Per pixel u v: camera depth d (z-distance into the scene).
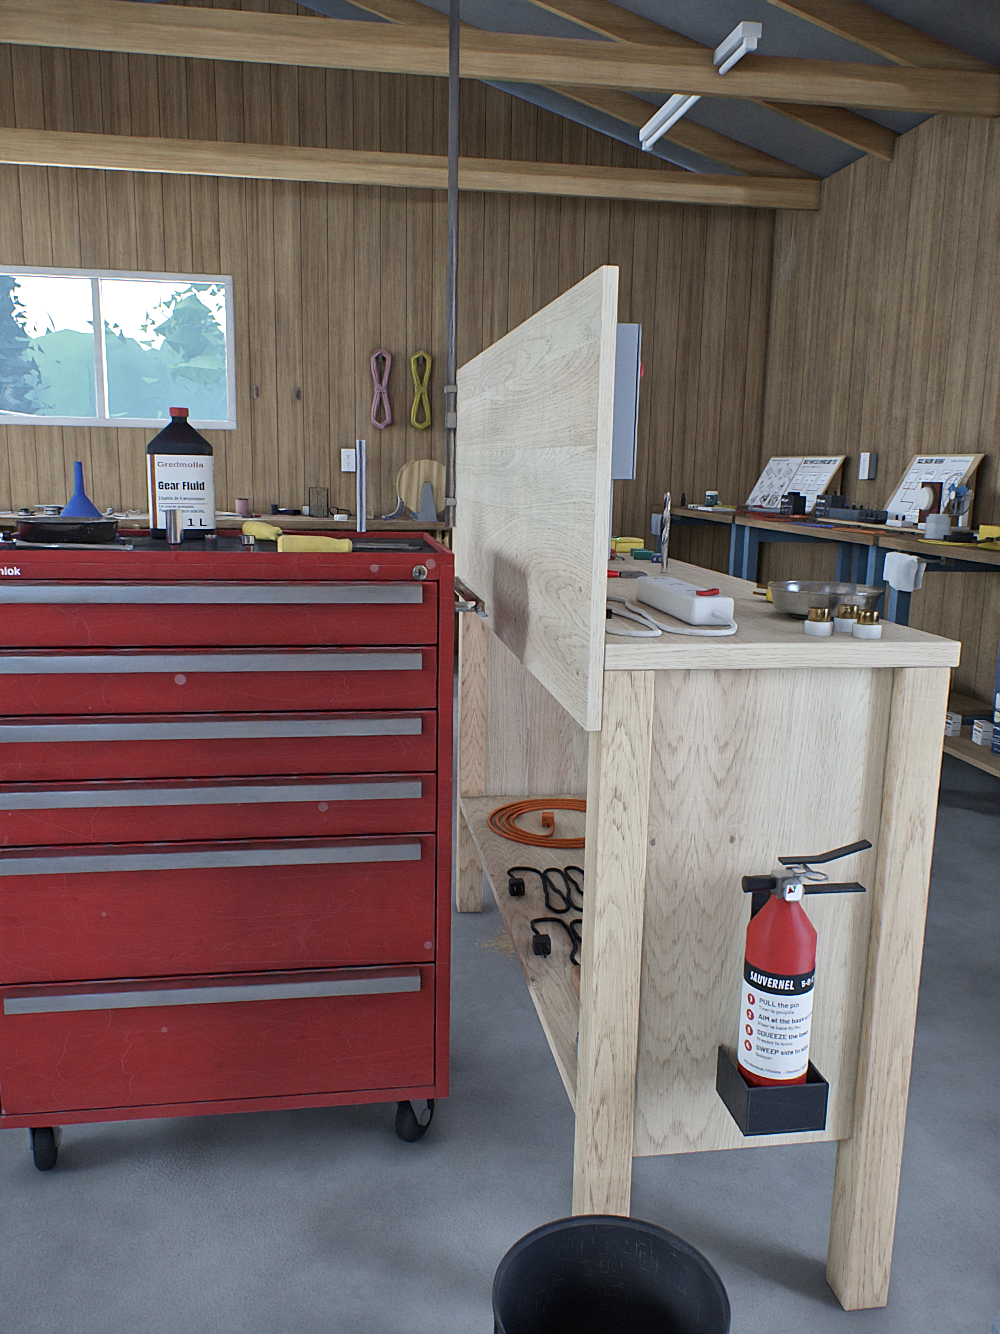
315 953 1.597
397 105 5.663
